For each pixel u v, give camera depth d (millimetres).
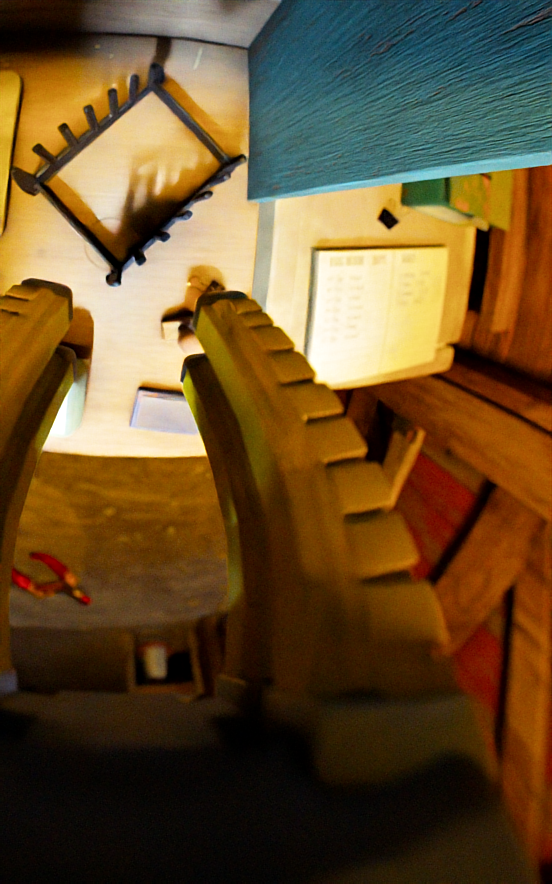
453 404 431
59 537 1330
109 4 299
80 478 1299
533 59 56
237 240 385
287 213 384
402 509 566
